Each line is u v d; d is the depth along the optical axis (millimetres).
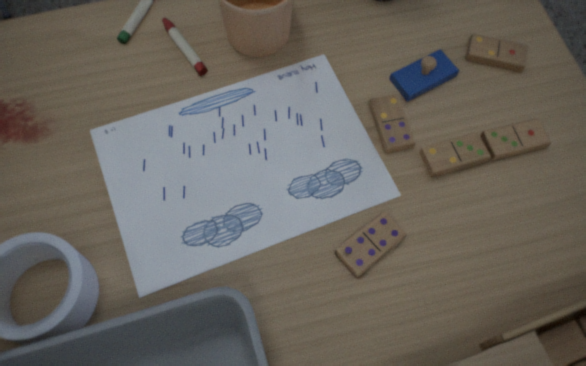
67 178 581
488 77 646
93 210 566
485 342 495
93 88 631
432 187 583
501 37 673
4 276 509
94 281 520
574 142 610
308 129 611
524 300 532
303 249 550
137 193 573
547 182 588
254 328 438
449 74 631
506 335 458
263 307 524
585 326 503
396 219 566
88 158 592
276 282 535
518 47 650
